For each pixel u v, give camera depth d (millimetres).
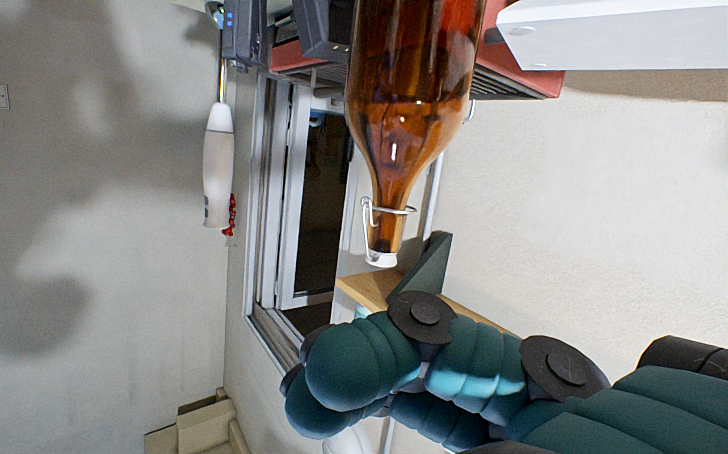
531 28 193
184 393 2301
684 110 444
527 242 620
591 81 529
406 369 57
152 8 1680
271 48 550
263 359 1761
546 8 179
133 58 1685
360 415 67
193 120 1916
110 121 1694
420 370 61
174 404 2278
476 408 58
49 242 1673
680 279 452
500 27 199
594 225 532
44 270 1689
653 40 189
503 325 664
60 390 1862
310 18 294
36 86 1509
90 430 2006
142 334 2043
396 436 930
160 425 2256
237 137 2000
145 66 1722
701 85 431
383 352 56
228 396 2350
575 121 549
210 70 1902
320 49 303
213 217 597
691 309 445
